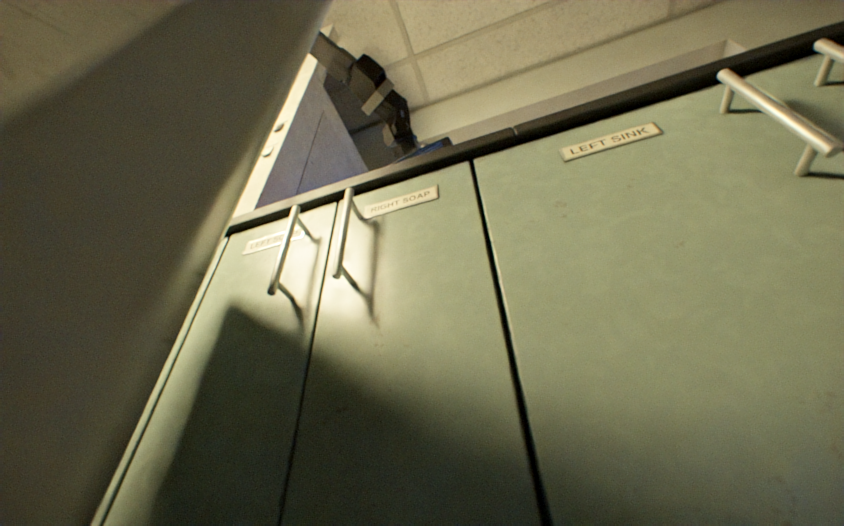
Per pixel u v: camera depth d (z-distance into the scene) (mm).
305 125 1096
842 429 235
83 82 60
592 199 429
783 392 258
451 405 336
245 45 94
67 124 54
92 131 56
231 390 441
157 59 72
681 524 235
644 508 245
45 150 50
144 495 392
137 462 423
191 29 84
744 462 242
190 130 67
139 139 60
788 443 241
